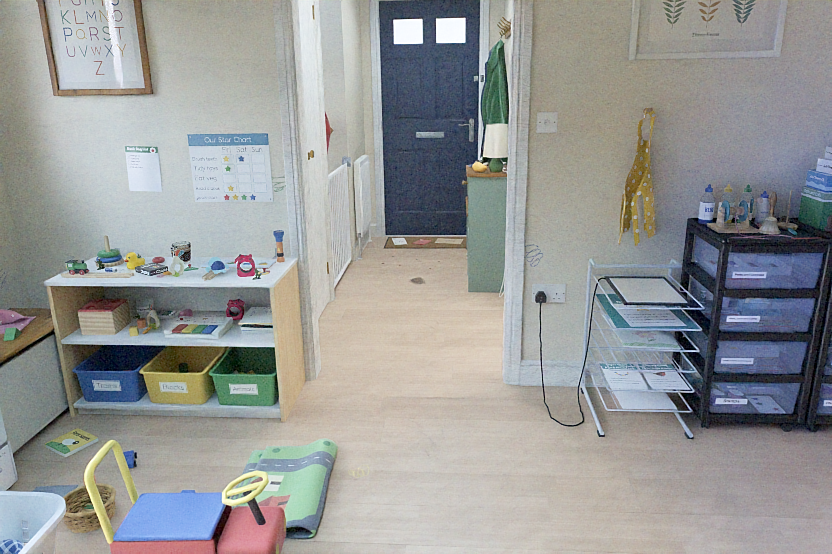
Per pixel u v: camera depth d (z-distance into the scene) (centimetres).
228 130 278.3
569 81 262.0
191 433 264.0
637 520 207.5
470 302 412.6
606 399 285.5
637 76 259.5
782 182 267.2
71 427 270.4
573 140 268.6
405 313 395.3
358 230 510.2
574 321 291.7
